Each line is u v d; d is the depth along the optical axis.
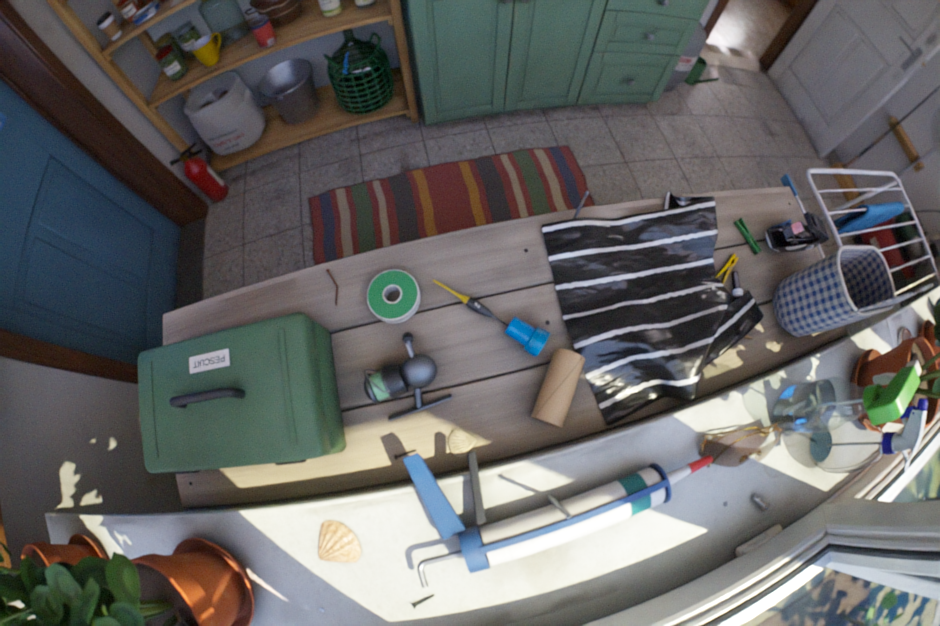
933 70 0.655
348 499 0.427
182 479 0.484
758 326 0.543
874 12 0.775
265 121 1.548
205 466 0.398
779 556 0.318
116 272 1.054
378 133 1.627
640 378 0.516
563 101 1.547
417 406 0.505
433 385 0.523
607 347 0.511
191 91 1.298
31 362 0.522
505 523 0.391
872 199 1.461
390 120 1.645
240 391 0.409
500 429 0.510
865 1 0.787
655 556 0.409
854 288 0.478
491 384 0.523
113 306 1.018
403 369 0.484
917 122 0.924
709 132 1.669
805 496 0.417
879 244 1.346
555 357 0.498
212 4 0.934
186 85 0.990
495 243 0.569
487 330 0.540
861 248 0.396
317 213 1.519
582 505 0.387
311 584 0.400
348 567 0.407
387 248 0.567
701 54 1.837
